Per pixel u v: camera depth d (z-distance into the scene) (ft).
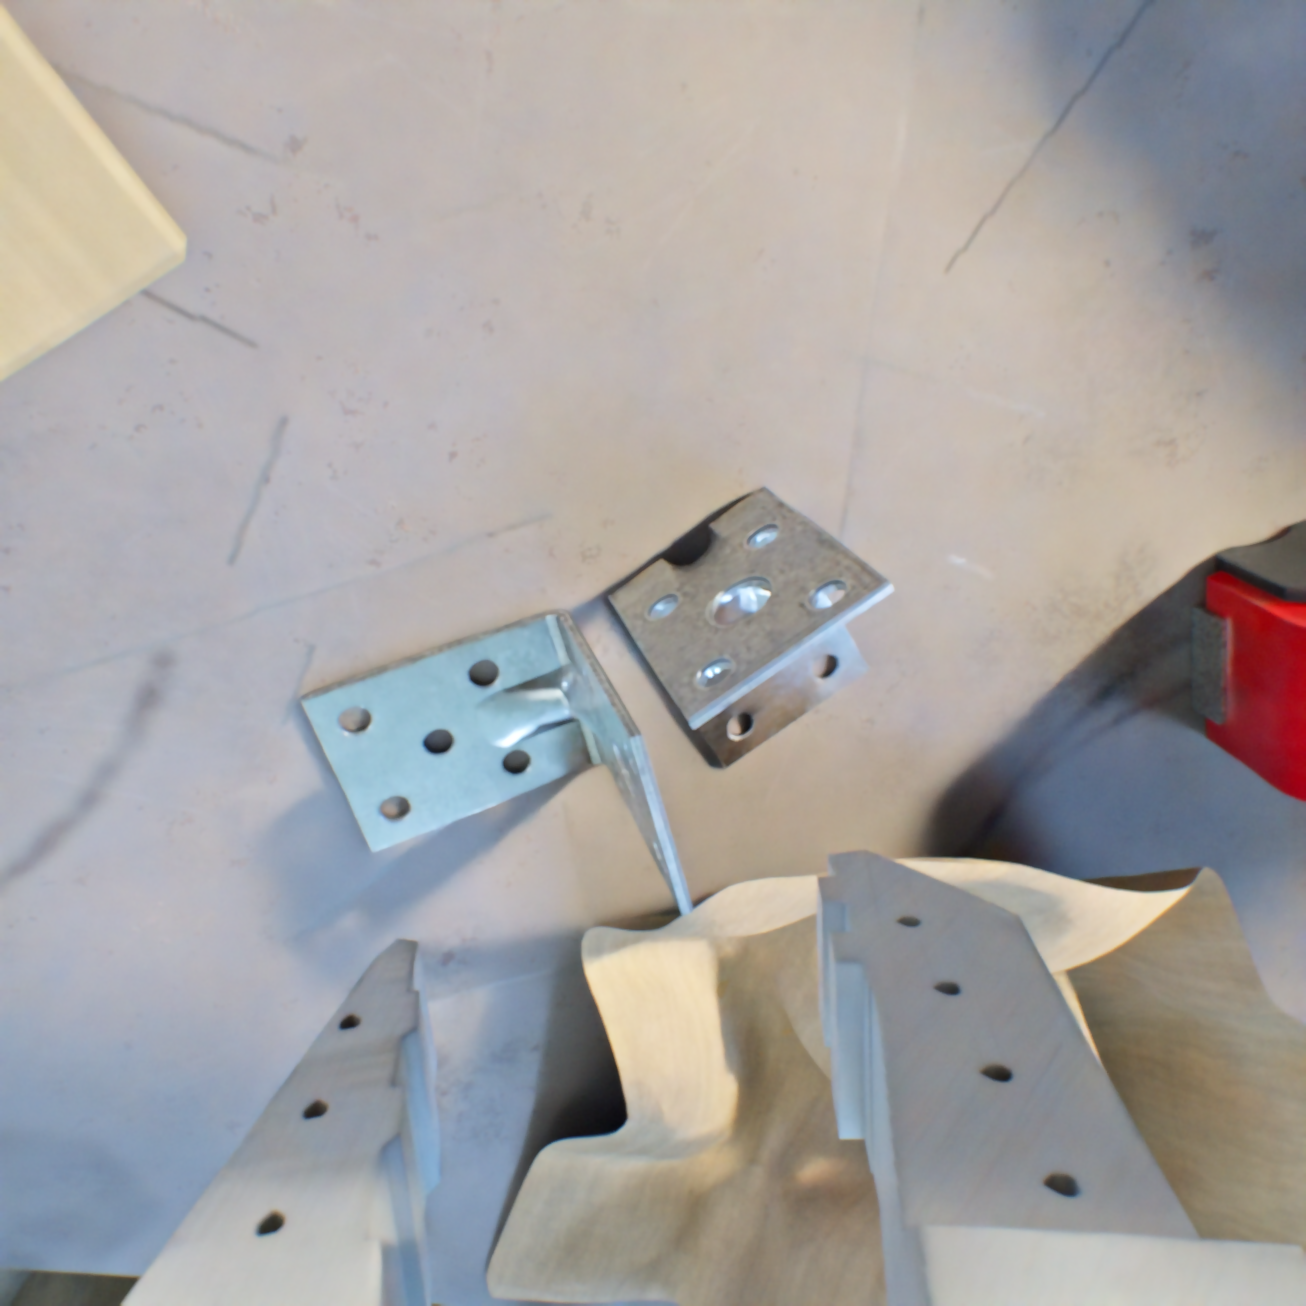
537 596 0.681
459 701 0.689
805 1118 0.928
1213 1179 0.935
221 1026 0.755
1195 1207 0.954
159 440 0.585
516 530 0.658
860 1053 0.328
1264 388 0.762
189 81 0.526
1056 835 0.896
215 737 0.664
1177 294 0.713
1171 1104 0.950
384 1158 0.272
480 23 0.546
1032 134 0.644
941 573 0.757
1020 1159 0.247
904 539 0.737
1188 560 0.809
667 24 0.569
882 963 0.315
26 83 0.484
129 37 0.515
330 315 0.581
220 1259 0.246
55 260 0.512
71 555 0.599
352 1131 0.276
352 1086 0.291
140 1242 0.813
